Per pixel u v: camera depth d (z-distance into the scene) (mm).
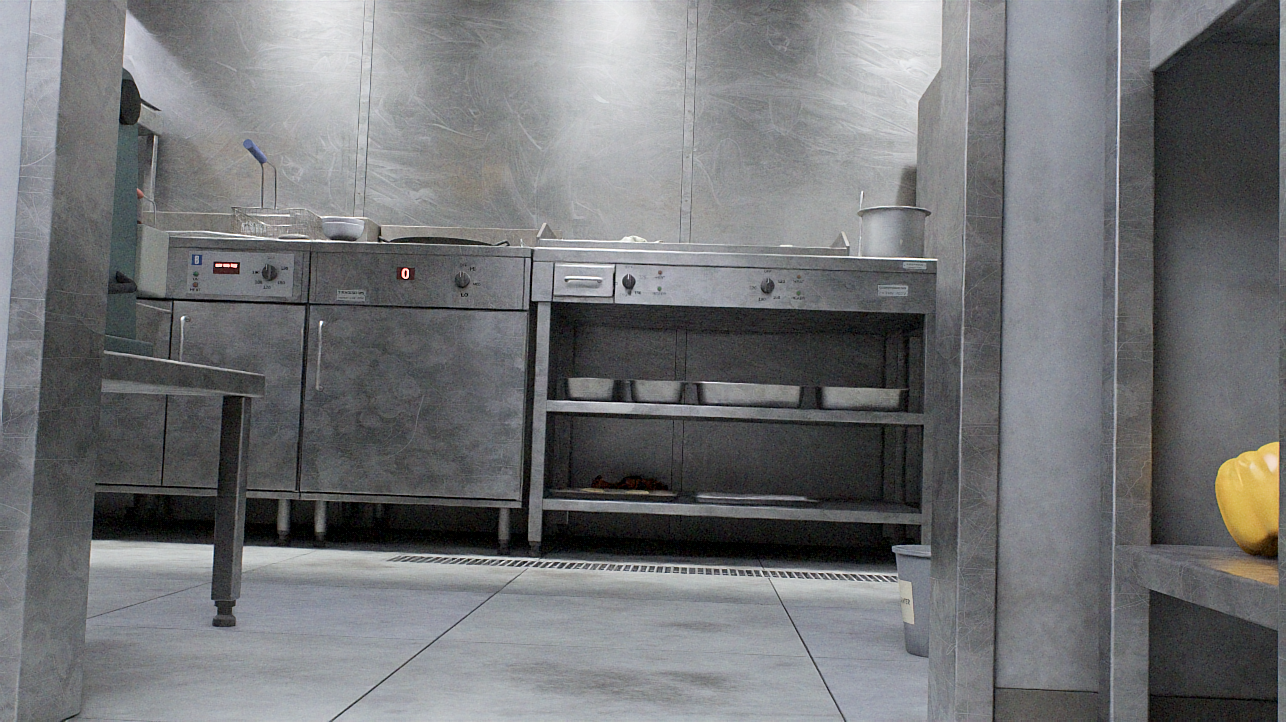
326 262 3386
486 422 3335
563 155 4139
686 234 4101
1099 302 1236
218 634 1929
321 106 4186
